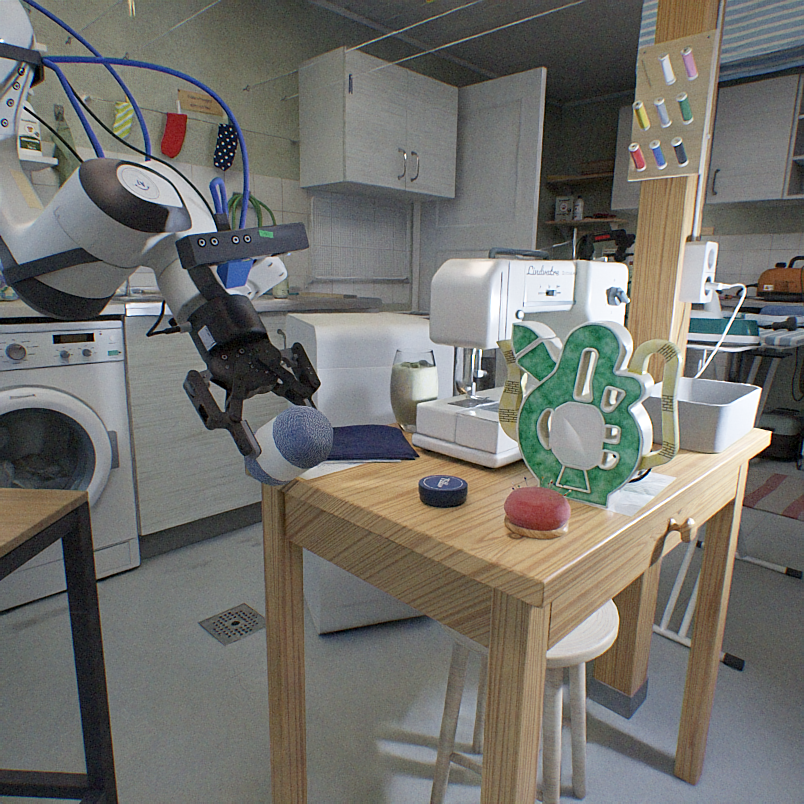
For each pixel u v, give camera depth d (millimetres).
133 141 2341
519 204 3077
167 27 2365
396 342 1525
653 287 1202
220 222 544
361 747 1278
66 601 1819
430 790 1175
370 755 1258
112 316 1911
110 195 539
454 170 3194
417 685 1475
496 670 600
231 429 595
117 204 541
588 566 584
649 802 1157
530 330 710
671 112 1122
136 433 1931
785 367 3679
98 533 1898
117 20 2234
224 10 2517
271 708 946
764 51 1411
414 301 3620
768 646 1661
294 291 2977
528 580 532
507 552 576
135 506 1998
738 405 933
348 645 1629
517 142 3049
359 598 1637
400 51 3246
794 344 1380
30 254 570
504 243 3173
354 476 784
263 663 1547
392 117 2823
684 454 912
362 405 1525
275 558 874
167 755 1248
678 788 1190
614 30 3137
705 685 1151
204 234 523
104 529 1909
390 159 2855
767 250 3654
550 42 3313
